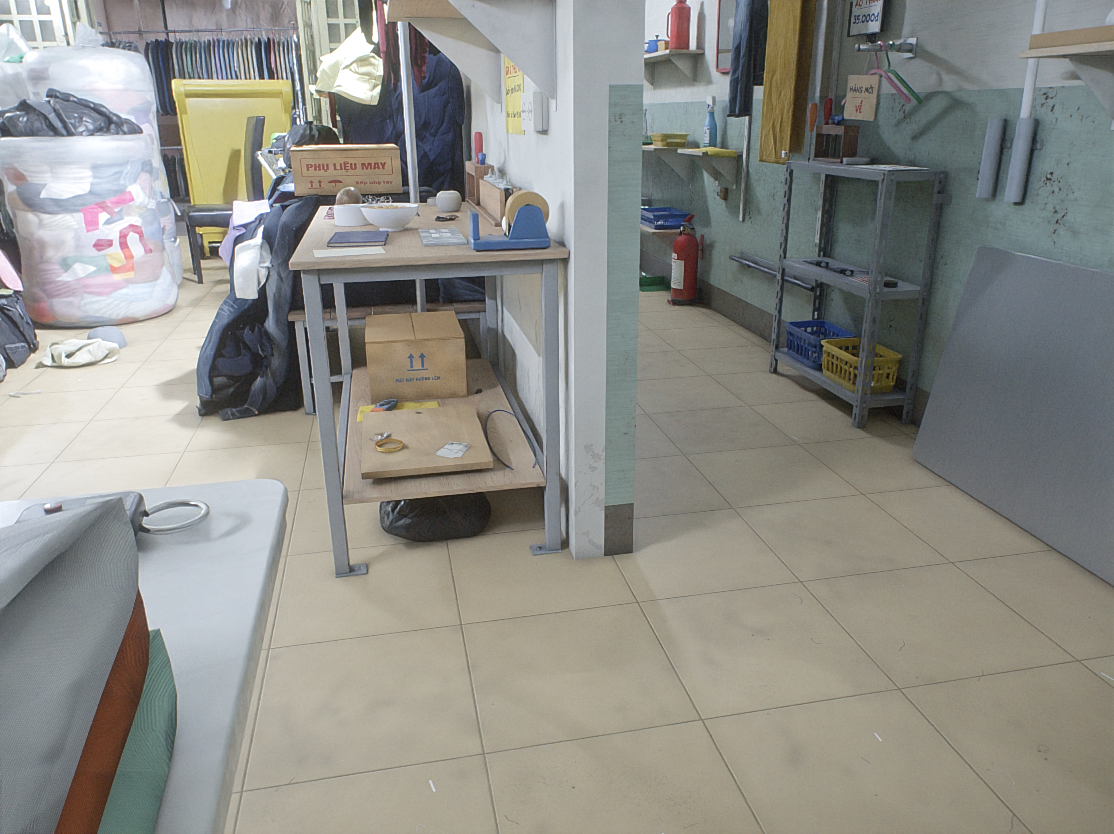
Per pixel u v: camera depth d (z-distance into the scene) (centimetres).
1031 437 220.3
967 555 208.3
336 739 149.0
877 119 301.6
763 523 225.5
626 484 204.1
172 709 44.4
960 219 262.7
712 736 148.8
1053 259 227.5
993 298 237.8
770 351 386.7
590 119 173.9
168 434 292.8
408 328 268.6
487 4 178.9
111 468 264.9
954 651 171.5
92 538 44.1
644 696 159.2
